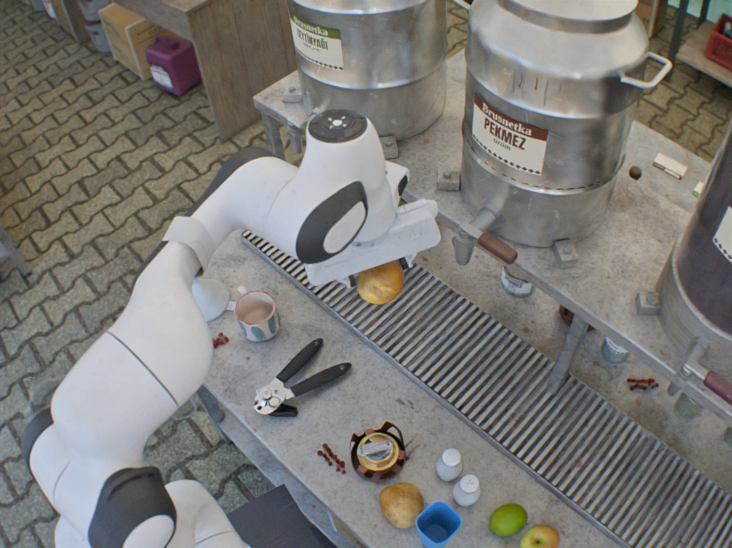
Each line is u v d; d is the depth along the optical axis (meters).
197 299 1.354
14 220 2.830
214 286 1.380
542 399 1.121
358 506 1.070
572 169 0.844
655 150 1.425
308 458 1.142
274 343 1.312
